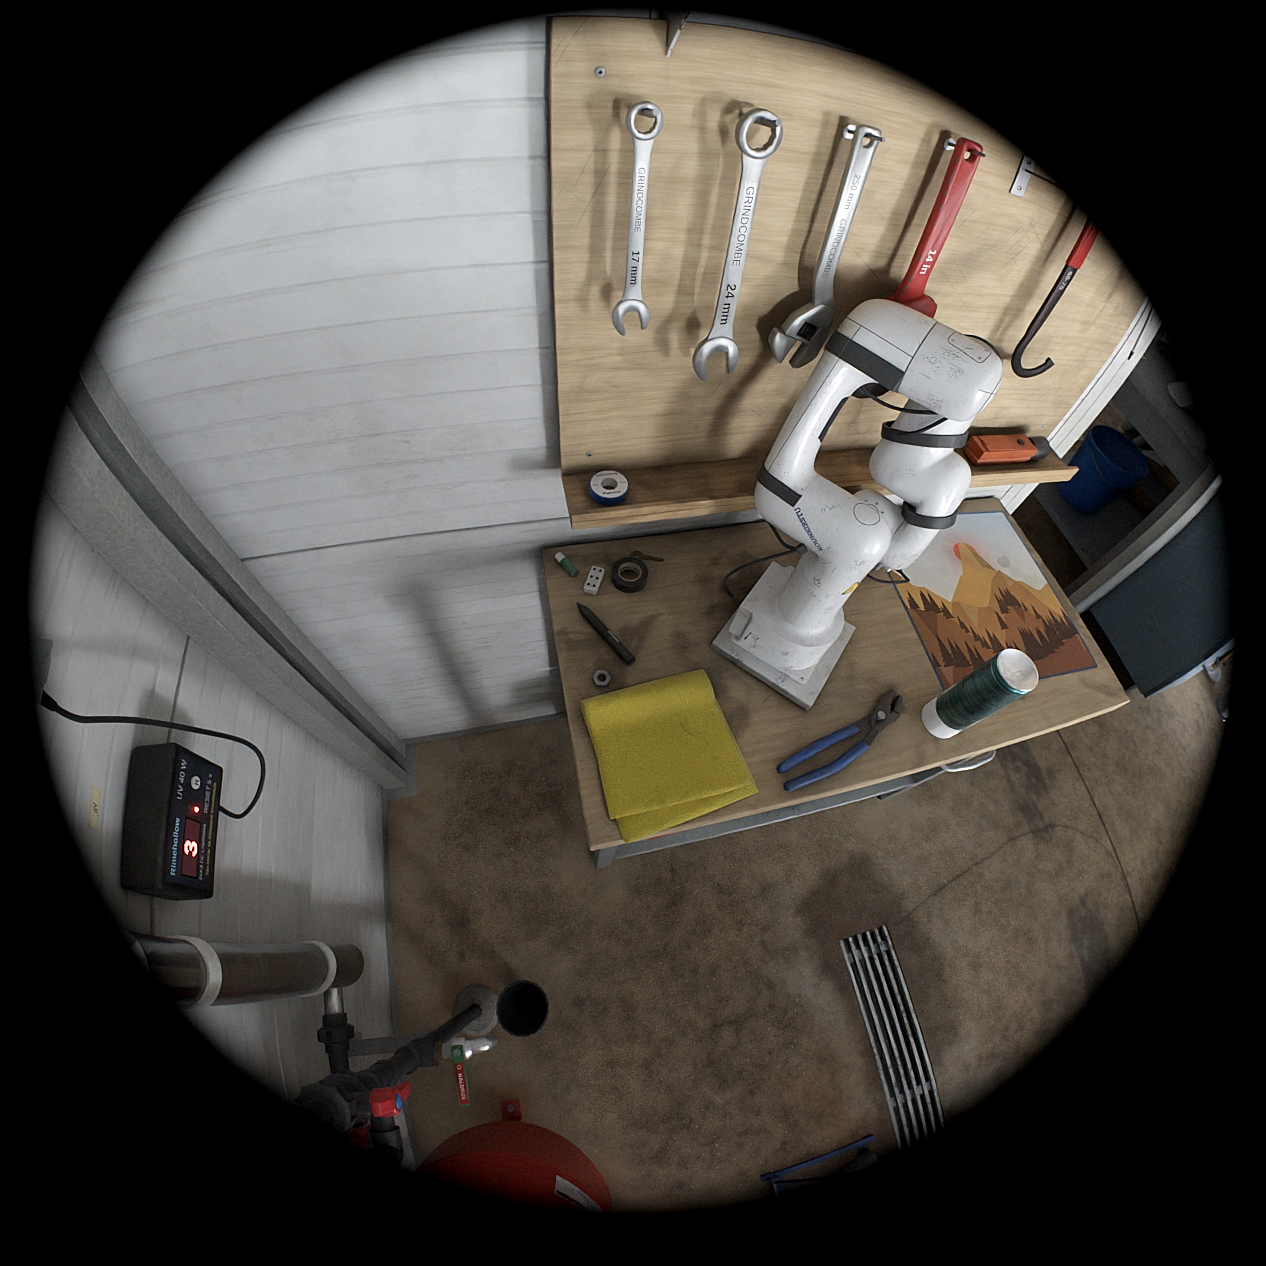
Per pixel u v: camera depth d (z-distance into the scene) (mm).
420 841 1410
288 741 950
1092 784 1628
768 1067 1180
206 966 454
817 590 657
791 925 1366
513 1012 1125
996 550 984
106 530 501
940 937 1362
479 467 730
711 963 1306
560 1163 752
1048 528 2277
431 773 1511
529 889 1371
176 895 511
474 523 823
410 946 1269
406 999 1203
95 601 512
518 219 474
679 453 749
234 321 481
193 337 479
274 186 389
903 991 1290
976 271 577
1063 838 1525
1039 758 1670
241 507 685
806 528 605
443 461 707
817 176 461
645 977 1279
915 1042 1239
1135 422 1617
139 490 604
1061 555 2192
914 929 1372
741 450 770
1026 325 659
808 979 1296
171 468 602
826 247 490
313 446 636
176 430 561
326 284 480
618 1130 1086
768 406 709
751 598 762
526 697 1442
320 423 611
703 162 437
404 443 668
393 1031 1127
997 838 1519
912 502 644
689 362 624
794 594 697
